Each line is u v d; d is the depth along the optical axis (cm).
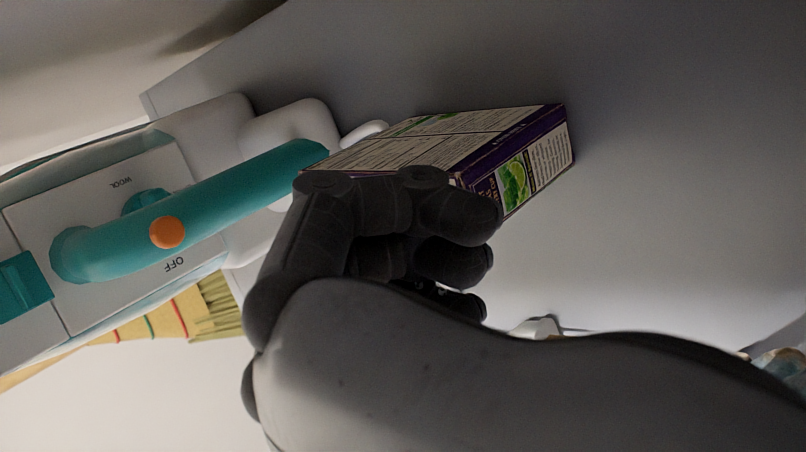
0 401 87.4
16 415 88.6
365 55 30.4
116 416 97.8
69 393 93.5
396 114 30.7
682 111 21.4
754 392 8.2
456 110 28.1
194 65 41.3
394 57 29.2
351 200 16.2
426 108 29.2
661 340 9.1
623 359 8.8
